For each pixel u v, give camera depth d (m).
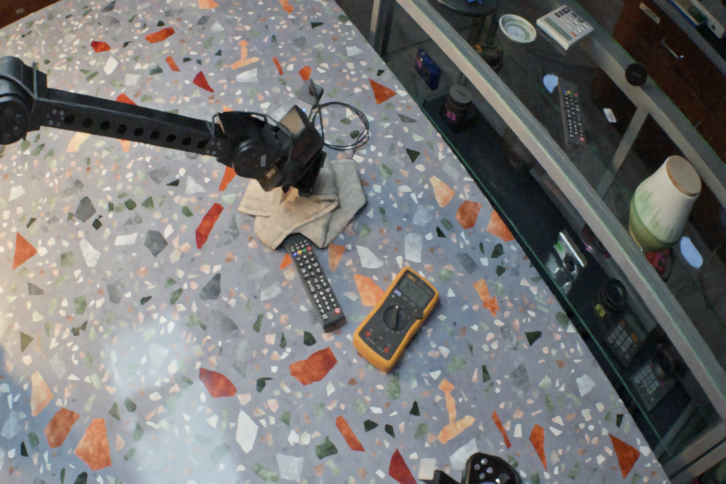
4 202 1.046
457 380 0.980
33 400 0.849
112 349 0.924
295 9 1.471
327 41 1.412
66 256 1.004
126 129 0.736
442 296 1.065
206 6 1.445
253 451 0.872
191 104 1.245
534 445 0.929
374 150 1.233
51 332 0.919
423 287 1.027
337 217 1.107
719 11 2.100
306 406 0.924
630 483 0.903
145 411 0.878
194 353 0.945
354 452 0.893
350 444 0.899
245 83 1.298
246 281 1.030
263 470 0.858
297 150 0.902
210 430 0.879
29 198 1.060
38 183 1.082
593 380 1.006
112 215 1.066
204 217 1.091
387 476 0.878
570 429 0.951
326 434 0.903
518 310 1.068
